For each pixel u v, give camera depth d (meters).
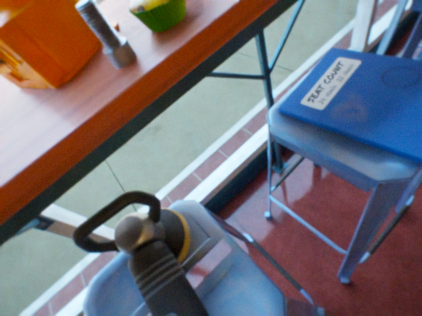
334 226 1.044
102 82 0.253
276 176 1.278
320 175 1.196
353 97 0.478
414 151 0.380
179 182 1.304
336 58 0.556
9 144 0.247
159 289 0.310
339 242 1.004
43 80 0.281
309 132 0.490
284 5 0.351
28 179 0.217
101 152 0.298
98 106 0.227
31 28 0.248
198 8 0.276
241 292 0.369
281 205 0.834
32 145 0.229
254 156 1.215
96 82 0.259
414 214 0.968
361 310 0.860
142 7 0.248
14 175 0.210
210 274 0.397
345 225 1.032
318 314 0.856
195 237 0.447
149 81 0.238
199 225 0.456
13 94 0.329
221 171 1.181
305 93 0.528
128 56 0.250
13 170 0.215
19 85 0.329
